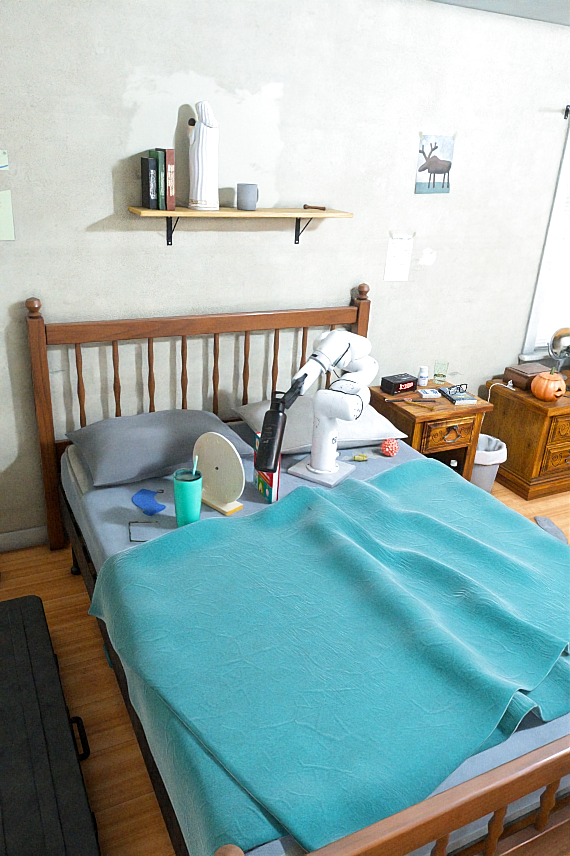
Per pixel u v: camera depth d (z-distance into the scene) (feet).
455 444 10.142
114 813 5.755
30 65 7.223
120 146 7.935
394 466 8.181
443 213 10.368
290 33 8.307
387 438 8.971
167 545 6.401
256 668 5.104
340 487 7.818
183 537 6.518
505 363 12.256
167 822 4.968
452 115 9.775
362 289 9.967
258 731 4.546
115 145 7.906
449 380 11.791
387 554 6.511
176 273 8.835
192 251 8.818
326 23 8.457
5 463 8.790
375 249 10.068
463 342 11.593
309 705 4.783
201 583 6.027
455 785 4.282
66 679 7.132
